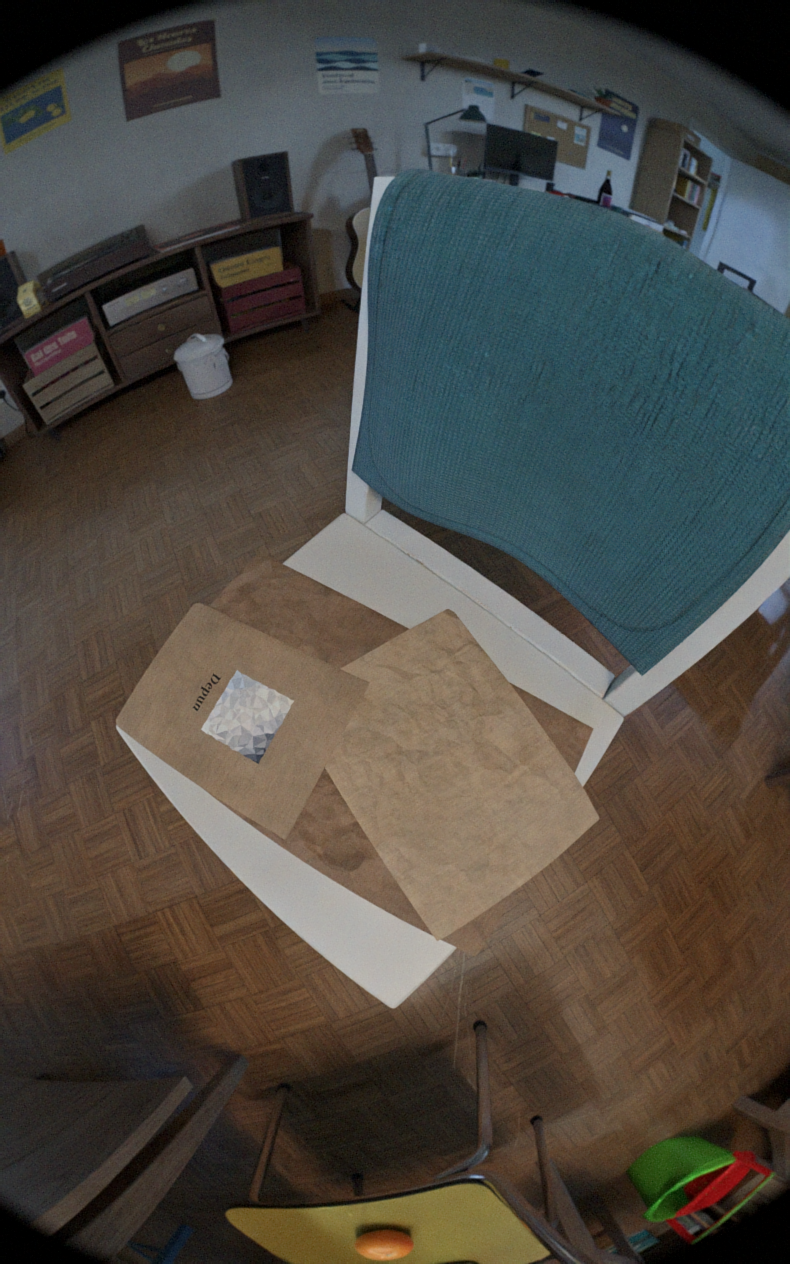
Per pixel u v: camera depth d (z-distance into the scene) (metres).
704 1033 0.502
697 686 0.879
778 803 0.735
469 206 0.168
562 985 0.625
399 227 0.200
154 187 0.784
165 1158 0.190
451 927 0.328
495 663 0.435
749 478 0.182
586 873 0.724
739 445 0.173
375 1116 0.499
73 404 1.273
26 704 0.884
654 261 0.133
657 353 0.172
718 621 0.268
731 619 0.258
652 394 0.195
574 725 0.404
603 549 0.318
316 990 0.642
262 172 0.823
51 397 1.166
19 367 1.075
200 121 0.549
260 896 0.343
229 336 1.407
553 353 0.219
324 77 0.480
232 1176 0.366
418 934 0.328
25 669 0.926
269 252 1.255
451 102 0.711
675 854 0.721
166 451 1.251
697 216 1.265
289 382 1.391
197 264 1.065
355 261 1.368
